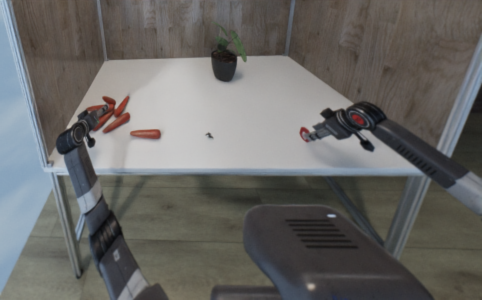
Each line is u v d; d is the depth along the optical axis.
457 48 0.615
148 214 1.129
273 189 1.219
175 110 0.978
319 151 0.735
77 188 0.554
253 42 1.461
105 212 0.542
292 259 0.209
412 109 0.734
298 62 1.348
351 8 0.954
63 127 0.882
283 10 1.392
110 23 1.468
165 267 0.928
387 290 0.180
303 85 1.117
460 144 1.437
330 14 1.074
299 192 1.196
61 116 0.869
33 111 0.664
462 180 0.394
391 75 0.797
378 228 1.022
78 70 1.060
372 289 0.181
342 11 1.002
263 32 1.439
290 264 0.205
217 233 1.035
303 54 1.296
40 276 0.921
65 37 0.935
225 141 0.796
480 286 0.831
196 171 0.702
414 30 0.718
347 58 0.986
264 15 1.406
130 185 1.283
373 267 0.196
